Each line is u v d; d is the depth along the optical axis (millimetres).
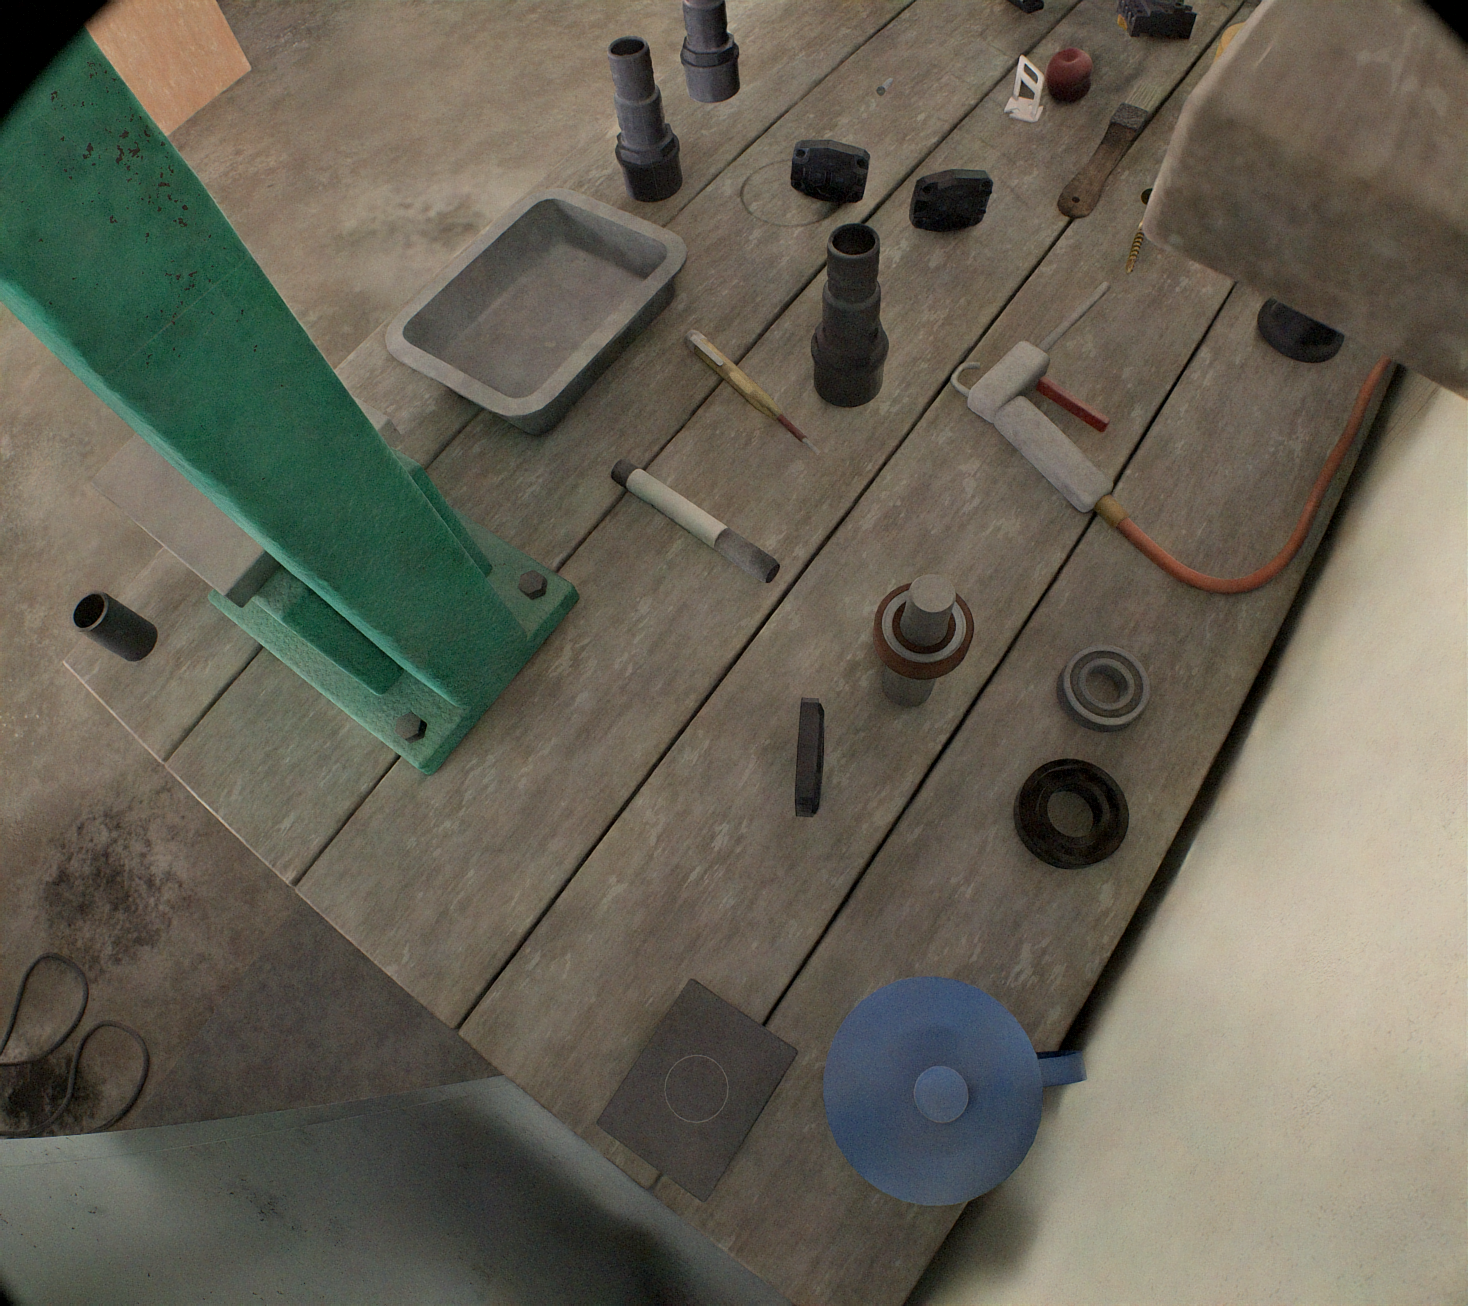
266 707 536
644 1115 427
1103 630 520
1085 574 534
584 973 466
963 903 467
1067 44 737
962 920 464
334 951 1284
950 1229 410
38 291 198
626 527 567
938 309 619
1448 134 81
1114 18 752
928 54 737
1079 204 638
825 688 517
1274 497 546
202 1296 277
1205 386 582
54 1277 227
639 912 476
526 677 532
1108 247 634
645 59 576
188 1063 1231
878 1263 406
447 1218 469
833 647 526
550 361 619
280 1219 358
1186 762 487
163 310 232
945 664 426
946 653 429
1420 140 80
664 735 512
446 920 480
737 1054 435
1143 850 471
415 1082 1209
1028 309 615
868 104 713
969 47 739
